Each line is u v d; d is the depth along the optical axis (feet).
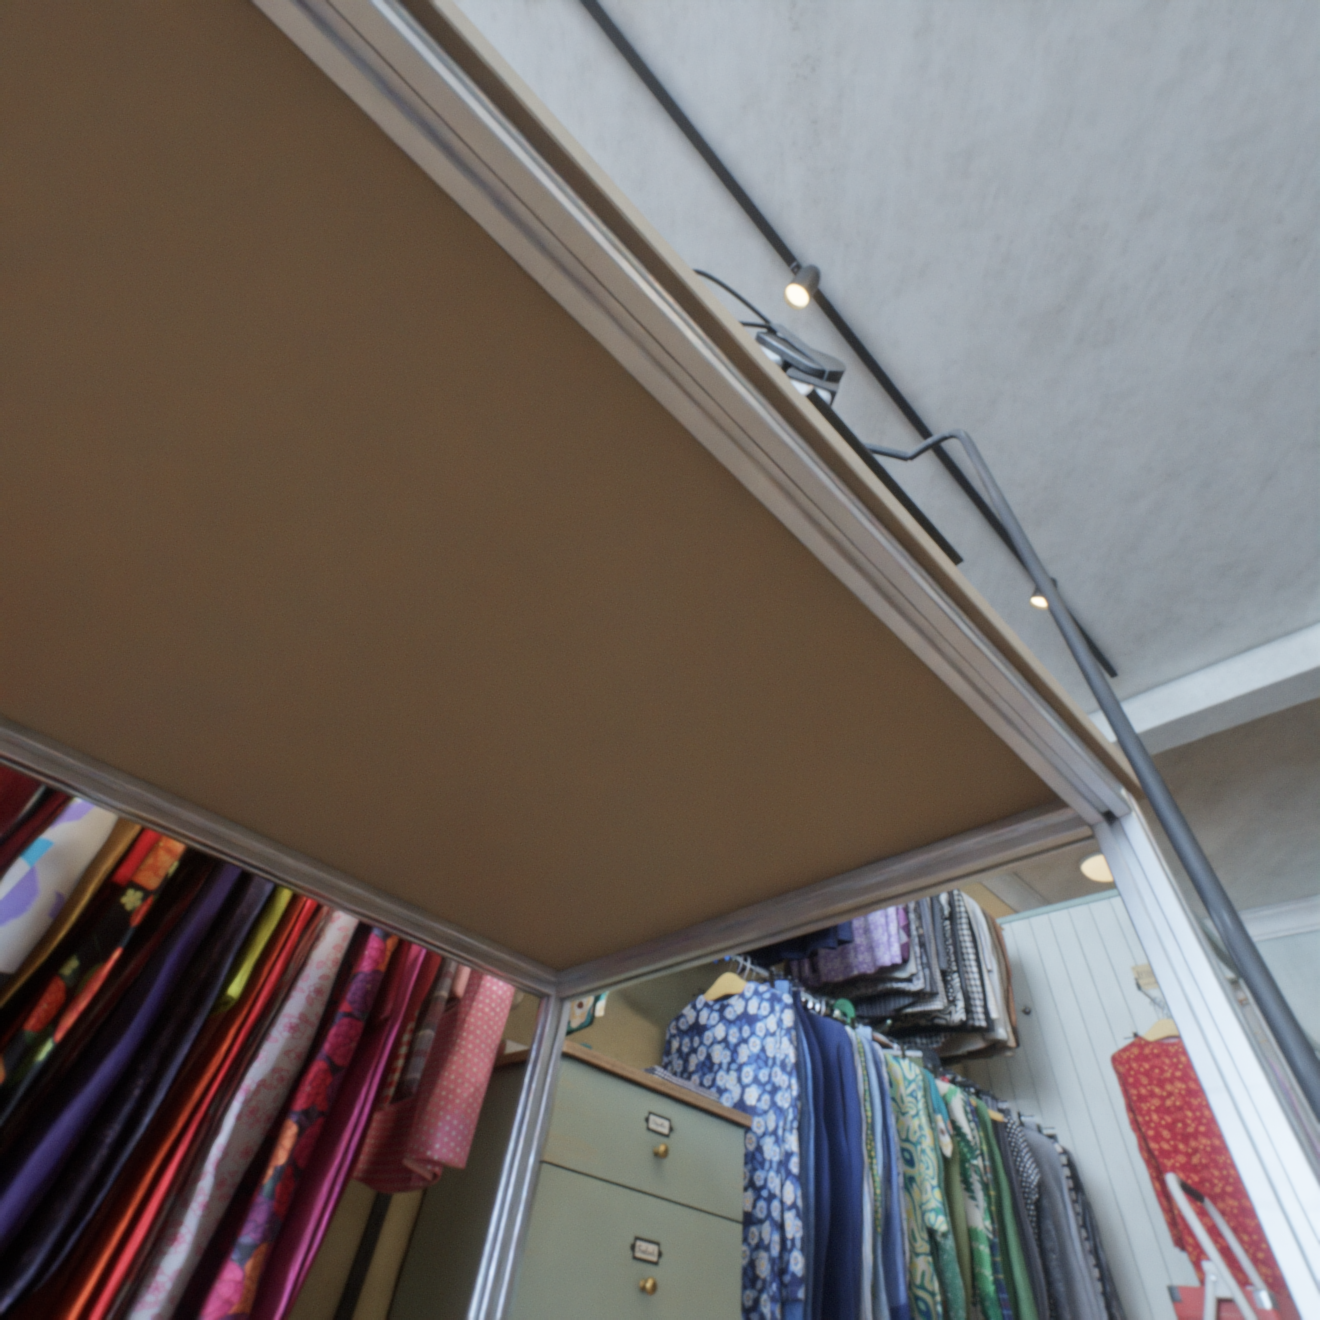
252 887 3.102
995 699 1.651
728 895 2.718
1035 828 2.057
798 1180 4.536
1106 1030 8.970
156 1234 2.421
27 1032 2.412
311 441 1.494
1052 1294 6.263
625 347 1.149
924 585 1.436
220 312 1.318
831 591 1.601
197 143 1.124
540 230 1.066
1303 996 13.338
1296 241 6.407
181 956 2.764
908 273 6.993
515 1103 4.214
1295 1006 13.339
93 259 1.278
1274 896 13.950
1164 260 6.641
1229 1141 1.347
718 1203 4.391
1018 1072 9.438
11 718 2.464
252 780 2.557
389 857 2.862
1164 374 7.354
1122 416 7.714
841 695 1.841
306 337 1.331
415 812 2.571
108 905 2.869
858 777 2.082
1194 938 1.581
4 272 1.316
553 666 1.905
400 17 0.946
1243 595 9.131
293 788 2.560
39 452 1.609
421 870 2.910
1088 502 8.486
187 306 1.318
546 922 3.122
